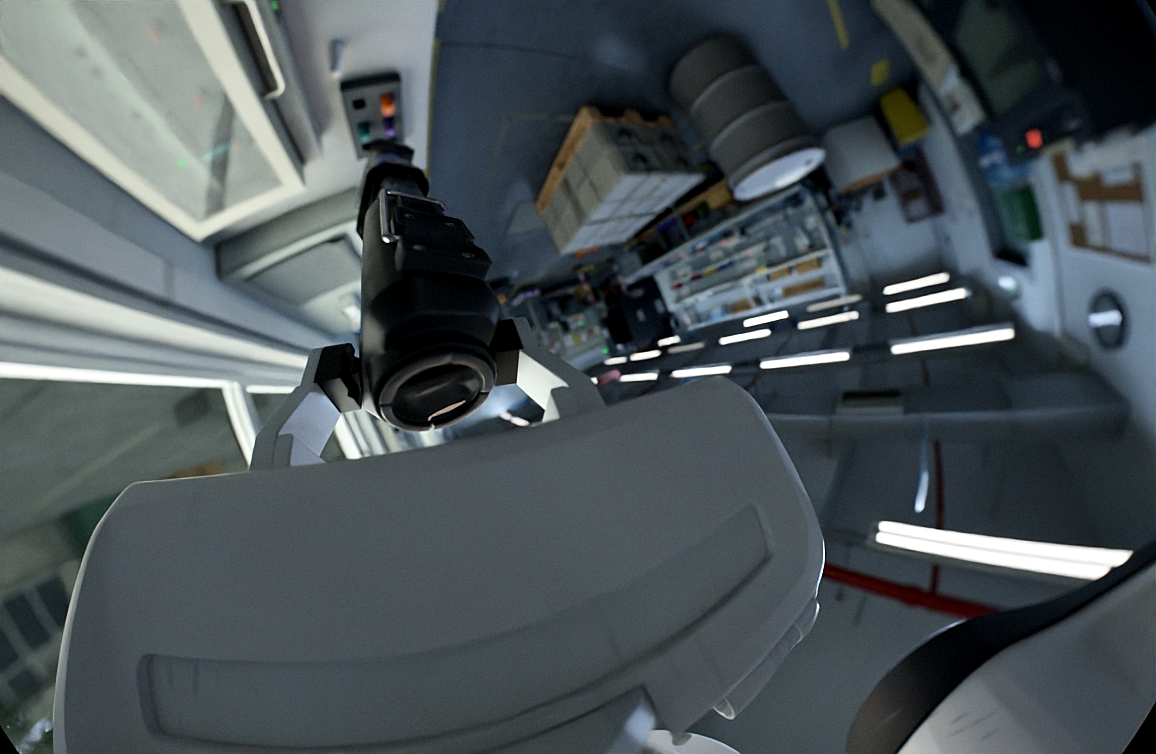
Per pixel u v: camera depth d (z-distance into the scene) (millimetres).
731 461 60
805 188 2062
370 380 58
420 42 217
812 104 1384
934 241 2262
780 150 894
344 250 515
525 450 53
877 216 3090
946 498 694
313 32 119
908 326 2573
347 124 270
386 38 185
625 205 1747
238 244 331
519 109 1122
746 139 983
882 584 499
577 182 1686
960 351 977
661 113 1461
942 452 932
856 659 439
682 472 56
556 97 1113
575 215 1876
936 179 1358
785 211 2347
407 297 55
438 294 60
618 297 8308
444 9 447
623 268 4444
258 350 437
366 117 280
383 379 56
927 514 736
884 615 515
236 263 330
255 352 434
